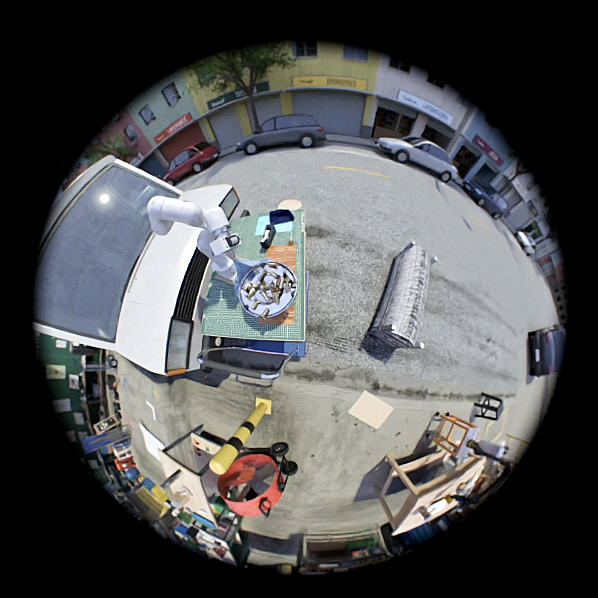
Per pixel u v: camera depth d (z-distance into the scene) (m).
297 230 0.730
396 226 1.703
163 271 0.560
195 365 0.705
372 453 0.909
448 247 1.567
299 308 0.604
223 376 1.285
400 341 1.011
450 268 1.450
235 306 0.627
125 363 1.361
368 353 1.263
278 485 0.528
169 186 0.633
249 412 1.163
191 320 0.693
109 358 1.254
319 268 1.550
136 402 1.133
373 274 1.490
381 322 1.129
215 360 0.877
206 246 0.432
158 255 0.579
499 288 1.220
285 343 1.171
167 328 0.519
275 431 1.092
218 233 0.351
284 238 0.718
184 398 1.206
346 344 1.307
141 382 1.256
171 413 1.129
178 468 0.382
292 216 0.739
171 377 1.288
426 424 0.911
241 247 0.727
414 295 0.970
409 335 0.881
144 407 1.119
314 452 0.988
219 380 1.273
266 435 1.078
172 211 0.237
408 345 0.970
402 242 1.609
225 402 1.199
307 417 1.127
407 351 1.221
